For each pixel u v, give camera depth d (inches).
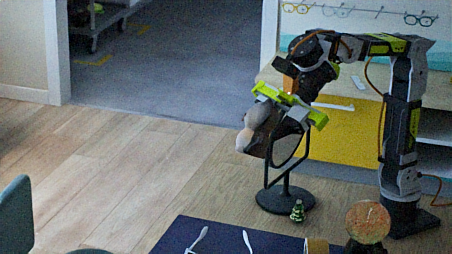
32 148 174.43
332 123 154.78
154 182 160.75
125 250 140.42
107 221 148.60
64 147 174.53
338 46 73.42
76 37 234.62
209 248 84.38
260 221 88.78
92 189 158.78
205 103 193.11
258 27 239.45
